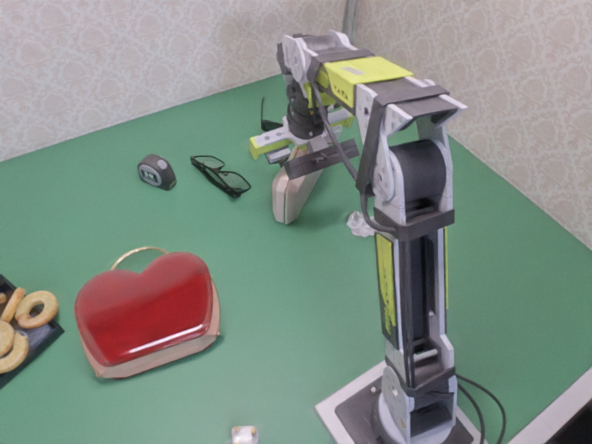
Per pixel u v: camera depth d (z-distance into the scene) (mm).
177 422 612
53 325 686
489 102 926
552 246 854
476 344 712
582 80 741
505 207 916
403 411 497
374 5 1106
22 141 929
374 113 390
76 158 948
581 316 755
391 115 375
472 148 1019
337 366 678
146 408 622
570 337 728
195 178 926
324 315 734
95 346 607
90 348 611
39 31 805
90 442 589
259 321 721
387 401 541
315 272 788
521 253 839
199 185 913
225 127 1040
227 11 991
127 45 917
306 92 609
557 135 822
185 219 852
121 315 638
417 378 492
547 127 834
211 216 860
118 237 816
